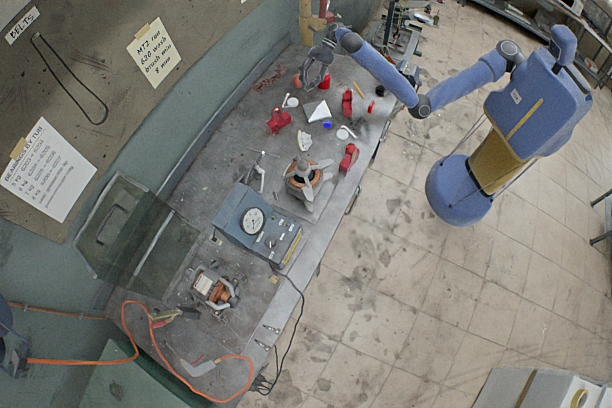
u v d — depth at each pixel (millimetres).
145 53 729
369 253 1834
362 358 1571
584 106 697
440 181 1795
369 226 1906
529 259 1666
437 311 1631
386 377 1502
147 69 769
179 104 1008
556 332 1390
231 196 873
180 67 897
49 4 365
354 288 1754
